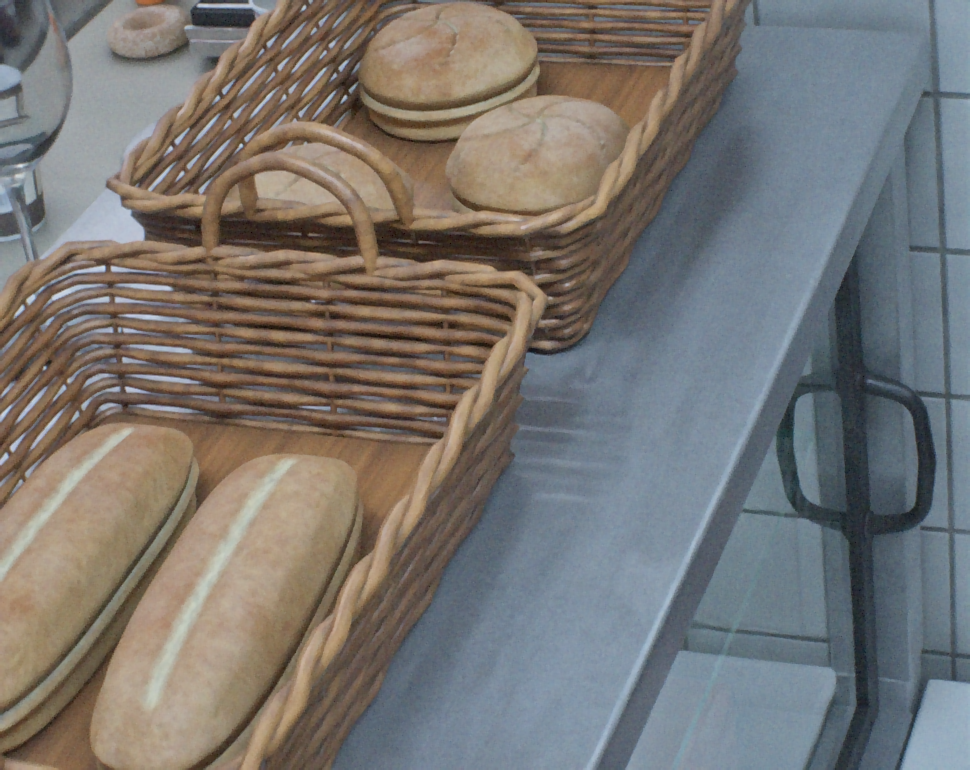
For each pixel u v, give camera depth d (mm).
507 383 1005
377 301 1055
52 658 923
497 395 987
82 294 1103
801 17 1422
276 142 1077
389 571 894
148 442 1015
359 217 1043
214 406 1100
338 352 1070
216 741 868
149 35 2316
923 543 1605
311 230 1115
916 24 1398
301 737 843
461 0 1496
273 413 1092
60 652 927
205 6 2276
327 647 831
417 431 1068
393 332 1057
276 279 1068
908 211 1470
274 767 810
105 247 1096
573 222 1068
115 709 873
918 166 1450
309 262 1063
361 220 1043
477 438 976
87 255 1099
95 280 1101
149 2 2441
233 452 1083
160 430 1030
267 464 988
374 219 1089
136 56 2322
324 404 1082
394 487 1043
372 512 1030
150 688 877
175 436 1035
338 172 1187
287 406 1091
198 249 1079
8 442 1059
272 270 1068
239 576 917
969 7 1380
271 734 791
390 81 1306
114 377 1119
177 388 1104
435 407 1062
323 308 1066
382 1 1402
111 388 1119
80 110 2247
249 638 895
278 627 909
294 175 1187
